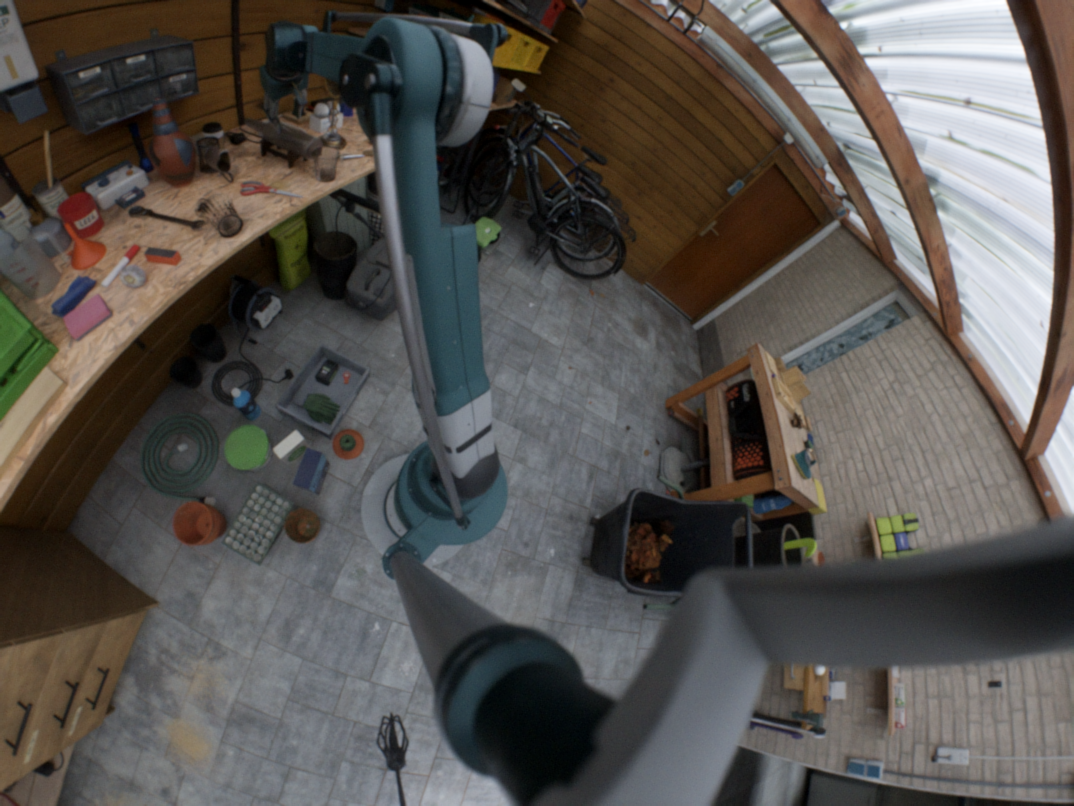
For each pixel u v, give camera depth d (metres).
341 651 0.891
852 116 0.860
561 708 0.055
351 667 0.876
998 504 0.599
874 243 1.554
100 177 0.304
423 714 0.896
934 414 1.065
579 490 1.834
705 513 1.488
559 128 2.409
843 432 1.613
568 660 0.091
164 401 0.891
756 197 2.381
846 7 0.327
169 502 0.770
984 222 0.461
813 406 1.920
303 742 0.619
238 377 1.138
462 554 1.343
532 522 1.594
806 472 1.344
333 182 0.766
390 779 0.676
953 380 1.000
